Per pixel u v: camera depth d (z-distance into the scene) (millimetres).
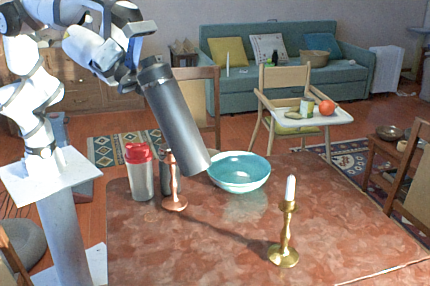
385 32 5092
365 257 1003
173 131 742
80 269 1671
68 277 1654
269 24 4318
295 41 4506
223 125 3695
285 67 2346
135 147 1171
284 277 942
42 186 1374
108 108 4005
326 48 4340
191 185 1332
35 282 1838
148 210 1198
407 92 4653
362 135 3476
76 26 880
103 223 2301
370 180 2742
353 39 4997
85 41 849
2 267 1045
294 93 3960
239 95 3784
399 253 1013
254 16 4464
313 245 1049
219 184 1231
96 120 3810
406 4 4986
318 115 2036
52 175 1426
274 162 1487
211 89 3687
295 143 3322
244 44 4320
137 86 828
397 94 4515
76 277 1669
